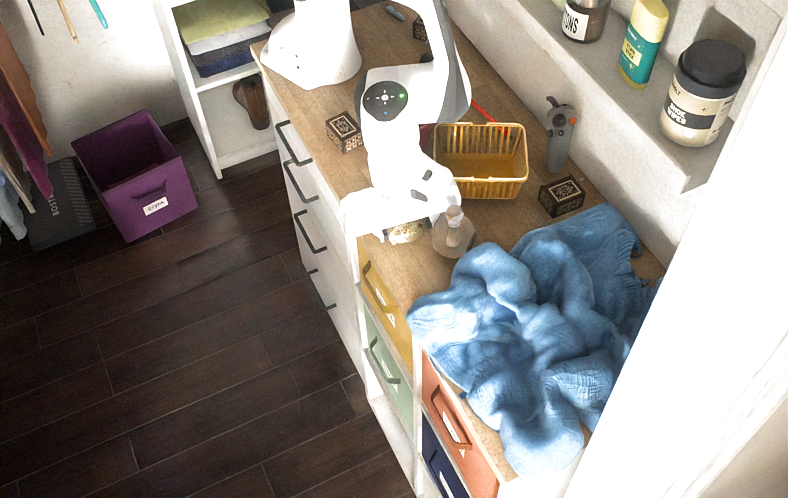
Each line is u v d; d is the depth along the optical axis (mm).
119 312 2424
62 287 2485
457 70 1198
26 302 2454
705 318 747
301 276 2488
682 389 836
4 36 2249
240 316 2404
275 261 2526
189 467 2119
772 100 567
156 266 2526
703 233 701
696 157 1018
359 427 2176
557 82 1448
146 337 2367
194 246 2571
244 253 2549
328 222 1725
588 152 1440
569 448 1089
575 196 1392
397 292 1326
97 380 2284
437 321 1218
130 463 2130
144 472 2113
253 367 2297
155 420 2204
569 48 1155
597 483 1164
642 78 1079
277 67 1667
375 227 1333
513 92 1616
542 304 1296
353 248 1610
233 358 2317
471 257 1283
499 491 1224
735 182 636
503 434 1130
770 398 775
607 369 1126
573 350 1176
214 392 2251
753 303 673
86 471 2119
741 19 979
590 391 1112
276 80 1656
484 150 1519
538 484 1240
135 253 2560
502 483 1138
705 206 683
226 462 2125
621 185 1378
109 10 2482
